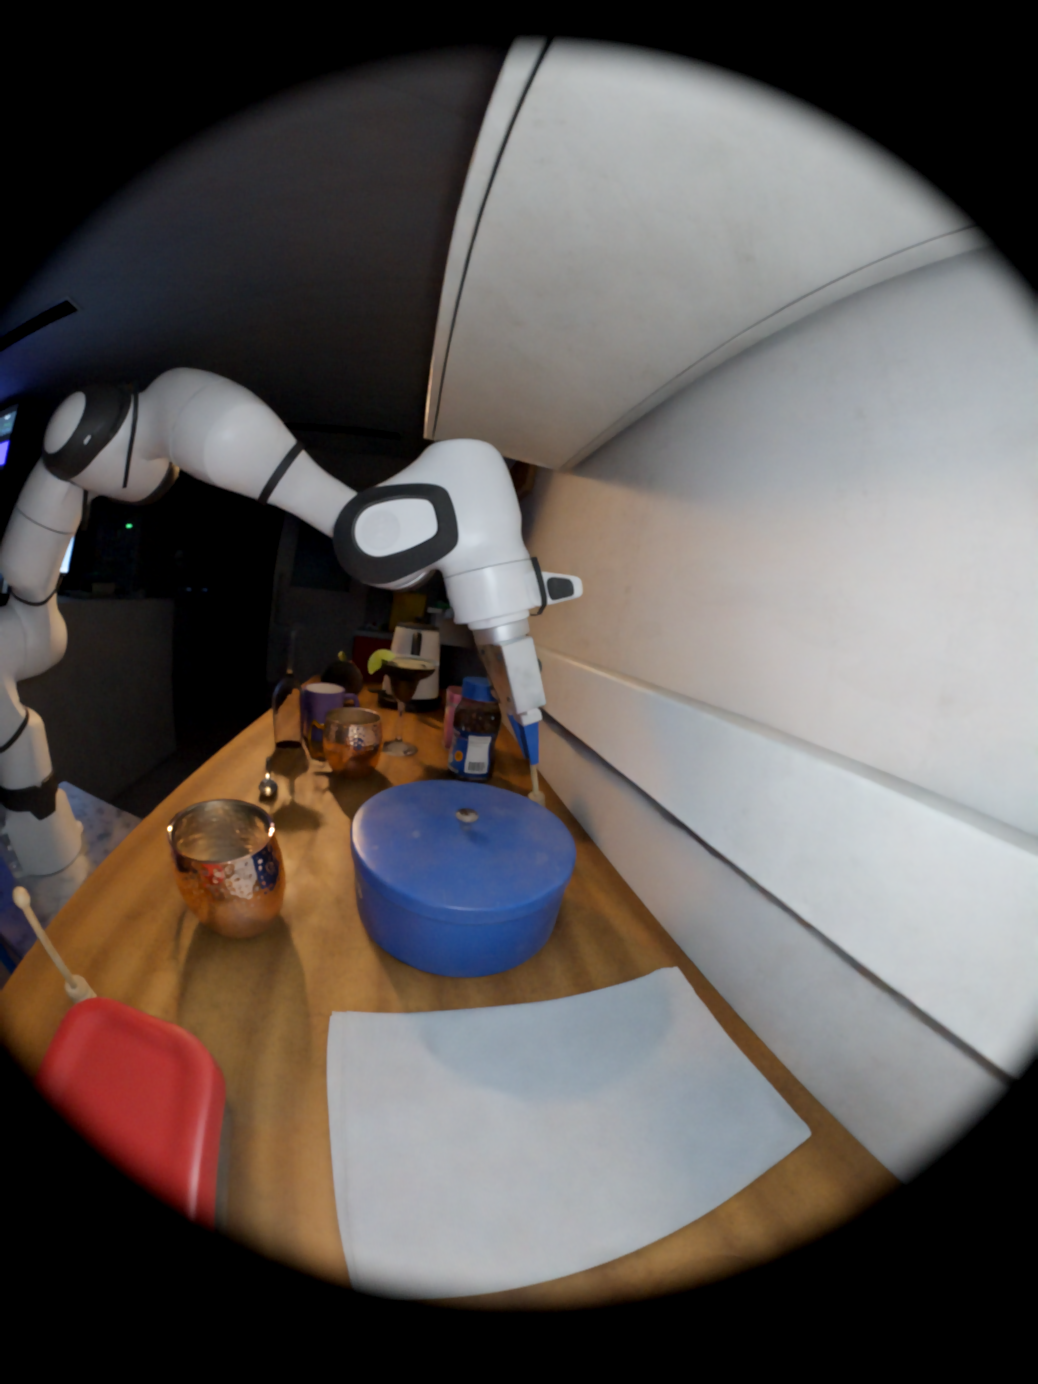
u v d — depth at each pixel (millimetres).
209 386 204
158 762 1573
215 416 212
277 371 1518
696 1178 56
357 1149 70
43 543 171
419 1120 100
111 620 1092
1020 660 72
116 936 124
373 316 1164
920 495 125
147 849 227
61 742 758
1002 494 69
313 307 1022
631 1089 131
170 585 3128
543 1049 165
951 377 73
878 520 159
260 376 1531
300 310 1022
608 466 546
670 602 383
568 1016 195
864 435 156
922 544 130
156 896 185
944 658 120
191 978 136
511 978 233
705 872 279
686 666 350
